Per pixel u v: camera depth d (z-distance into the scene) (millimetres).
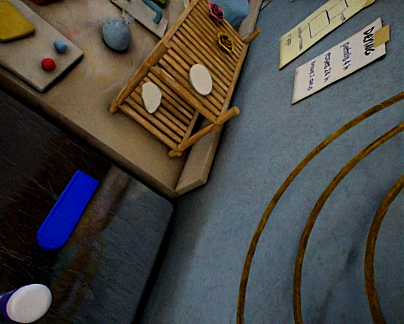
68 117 457
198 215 455
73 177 374
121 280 374
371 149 223
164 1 742
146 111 532
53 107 446
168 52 453
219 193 445
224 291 305
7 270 298
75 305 328
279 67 558
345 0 514
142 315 403
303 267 248
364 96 320
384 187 234
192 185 516
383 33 361
